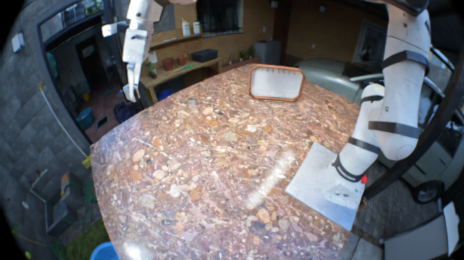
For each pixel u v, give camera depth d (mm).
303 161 540
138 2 162
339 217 354
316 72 1474
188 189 460
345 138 648
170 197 430
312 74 1512
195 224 371
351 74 1412
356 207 367
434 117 219
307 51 3390
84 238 607
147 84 1214
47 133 567
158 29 1259
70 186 797
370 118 254
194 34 1579
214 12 6392
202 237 342
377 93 241
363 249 711
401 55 115
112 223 309
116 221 320
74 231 591
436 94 437
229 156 572
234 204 429
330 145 614
